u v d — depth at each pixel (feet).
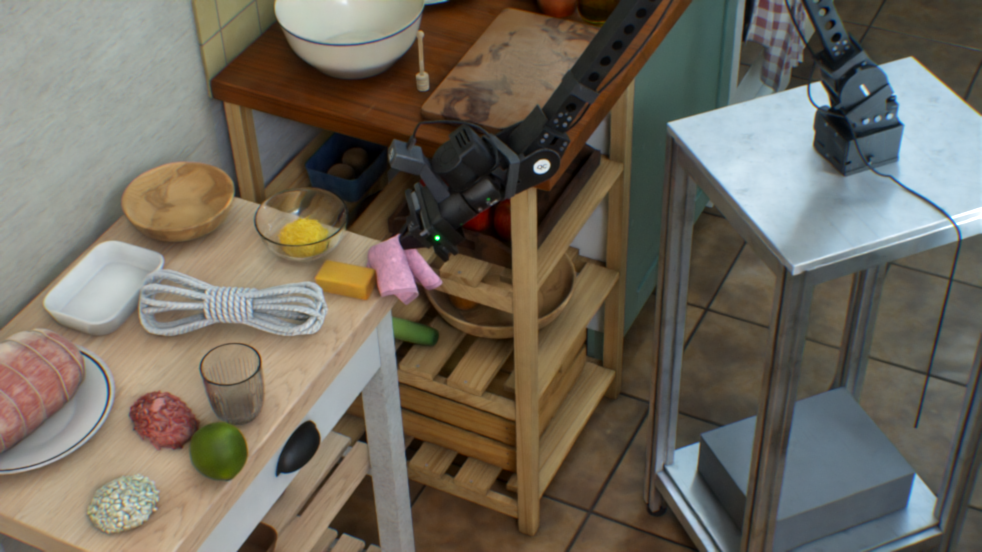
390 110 8.050
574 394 10.202
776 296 7.156
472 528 9.738
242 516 6.643
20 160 7.126
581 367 10.270
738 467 8.981
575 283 9.302
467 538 9.678
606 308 10.018
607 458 10.155
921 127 7.678
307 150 9.345
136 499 6.128
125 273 7.286
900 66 8.096
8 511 6.208
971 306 11.170
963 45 13.786
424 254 8.566
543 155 6.750
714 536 9.015
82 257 7.414
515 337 8.527
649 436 9.353
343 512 9.870
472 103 7.973
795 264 6.915
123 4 7.493
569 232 8.675
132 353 6.892
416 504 9.903
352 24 8.611
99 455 6.427
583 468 10.095
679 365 8.862
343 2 8.596
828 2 6.788
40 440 6.479
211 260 7.368
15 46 6.869
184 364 6.828
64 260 7.654
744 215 7.232
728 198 7.344
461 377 9.065
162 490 6.269
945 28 14.009
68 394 6.554
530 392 8.774
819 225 7.118
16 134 7.048
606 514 9.792
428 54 8.447
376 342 7.409
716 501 9.217
